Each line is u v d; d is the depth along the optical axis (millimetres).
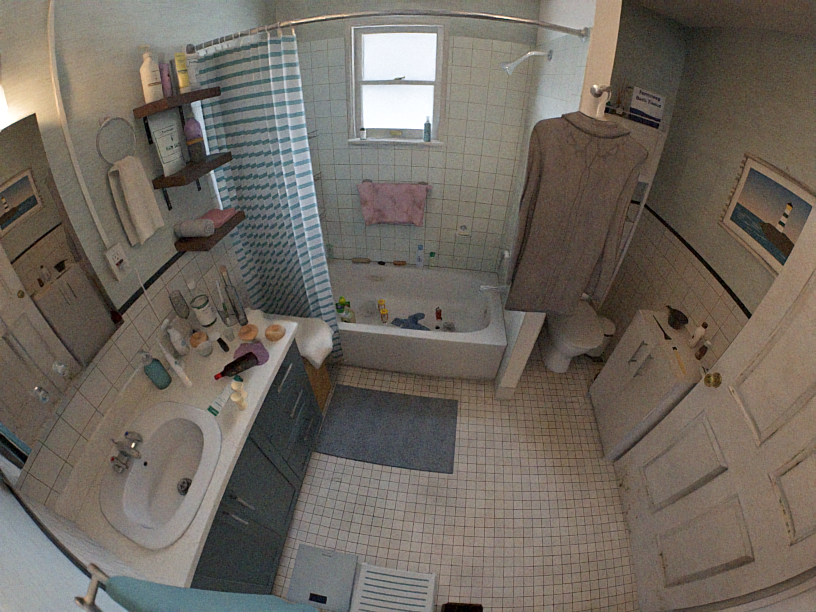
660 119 1271
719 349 1073
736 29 602
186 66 735
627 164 884
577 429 1779
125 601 192
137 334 905
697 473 908
